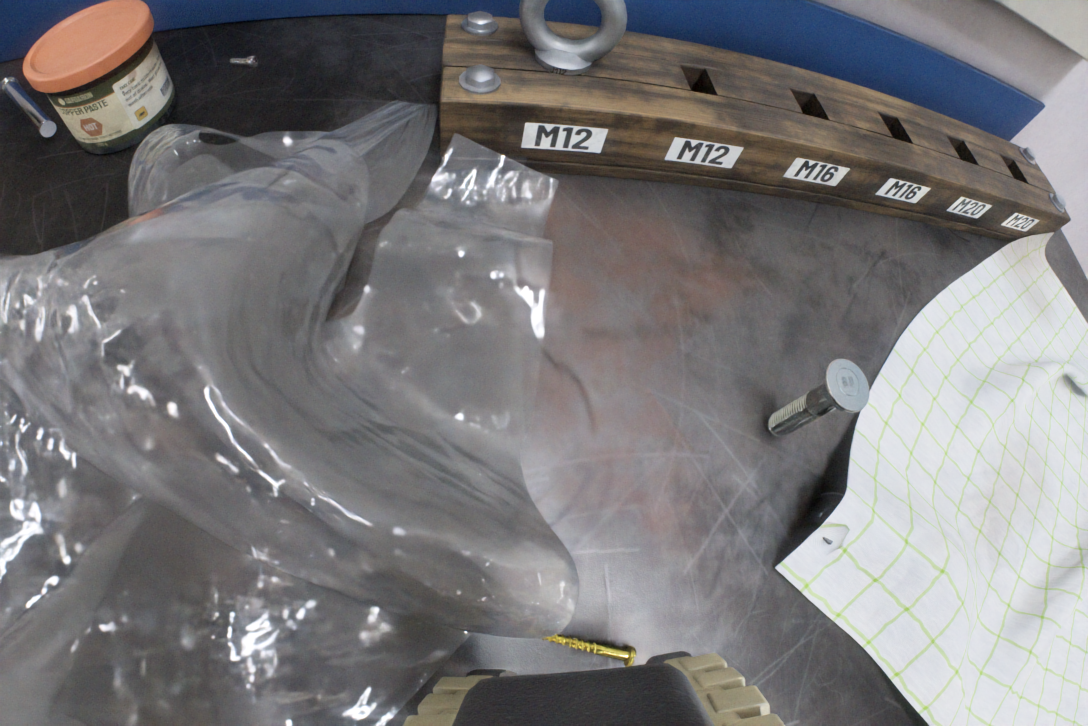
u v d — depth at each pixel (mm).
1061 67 321
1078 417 260
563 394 208
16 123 224
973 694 174
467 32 231
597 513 191
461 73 216
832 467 214
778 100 252
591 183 259
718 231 260
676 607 180
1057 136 404
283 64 268
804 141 239
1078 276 337
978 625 188
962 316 271
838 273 264
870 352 245
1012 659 175
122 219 209
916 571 173
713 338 231
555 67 223
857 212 291
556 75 225
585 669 166
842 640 182
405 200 236
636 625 175
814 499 196
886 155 252
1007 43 312
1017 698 174
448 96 208
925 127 282
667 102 230
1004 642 181
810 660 177
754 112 241
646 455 203
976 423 233
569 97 219
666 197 263
